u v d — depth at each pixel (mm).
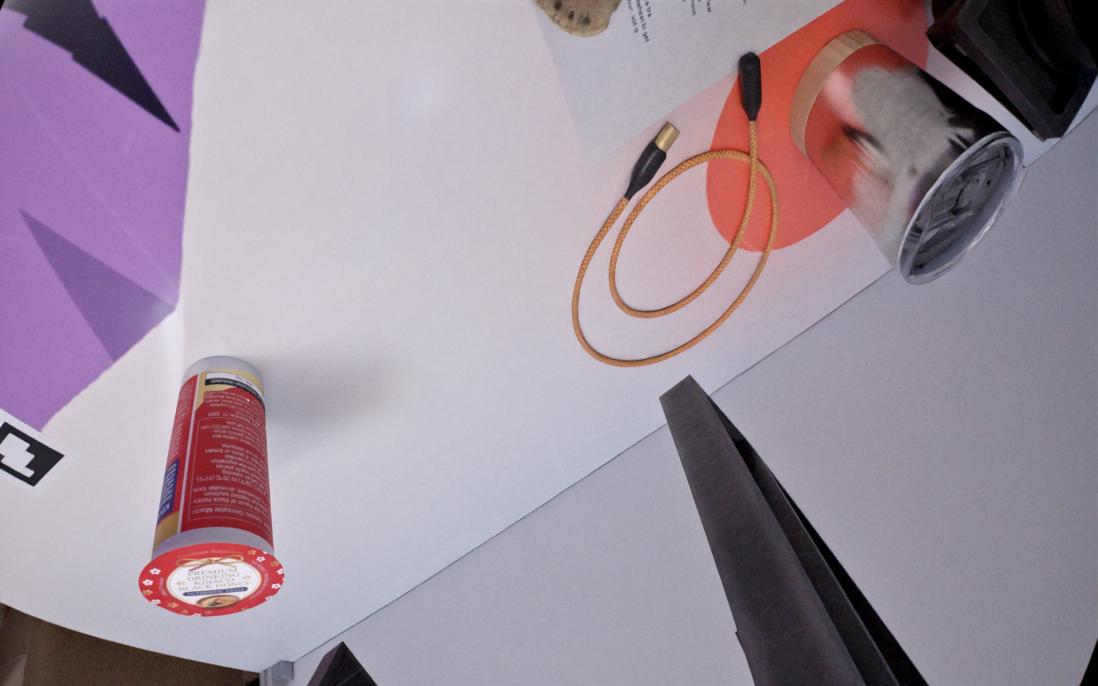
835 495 438
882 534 409
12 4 157
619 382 459
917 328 459
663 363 462
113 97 199
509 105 265
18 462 294
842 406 464
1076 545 334
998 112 395
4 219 207
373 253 294
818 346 496
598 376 442
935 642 361
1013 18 218
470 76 249
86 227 227
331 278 295
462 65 245
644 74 278
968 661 345
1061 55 194
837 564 53
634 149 308
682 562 473
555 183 305
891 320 473
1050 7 175
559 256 342
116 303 257
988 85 271
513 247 324
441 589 571
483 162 281
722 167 339
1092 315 386
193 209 243
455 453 445
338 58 224
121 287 253
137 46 191
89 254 236
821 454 456
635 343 430
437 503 487
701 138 318
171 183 231
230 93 217
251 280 279
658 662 447
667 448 523
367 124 247
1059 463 363
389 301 320
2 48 165
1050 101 221
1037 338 405
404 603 584
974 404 412
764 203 374
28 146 195
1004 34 224
